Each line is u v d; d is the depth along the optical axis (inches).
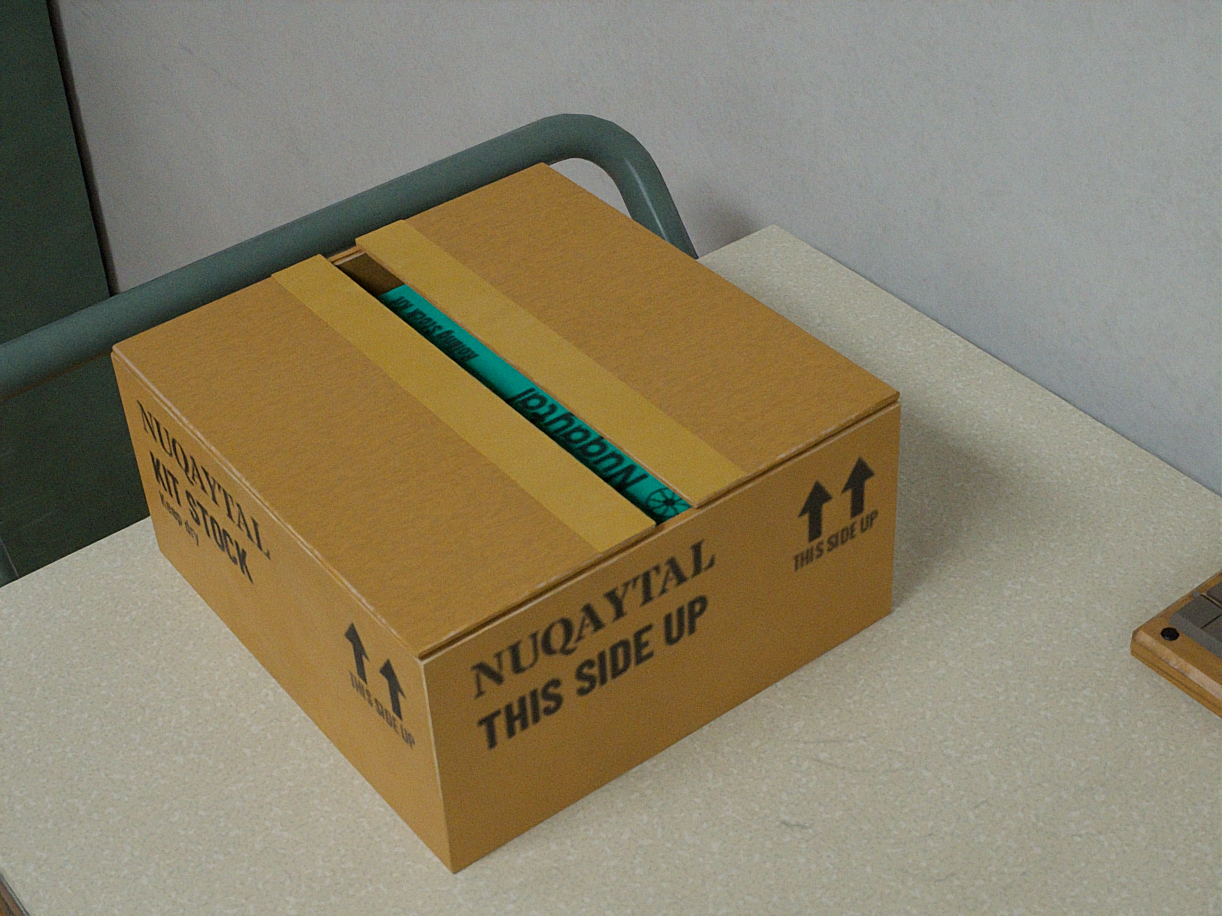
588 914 24.64
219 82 61.04
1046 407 32.48
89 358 31.88
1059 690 27.31
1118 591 28.85
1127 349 32.69
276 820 26.13
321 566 24.41
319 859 25.55
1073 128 31.61
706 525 25.01
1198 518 30.05
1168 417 32.53
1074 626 28.32
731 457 25.41
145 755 27.18
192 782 26.74
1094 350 33.38
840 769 26.38
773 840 25.45
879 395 26.30
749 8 37.39
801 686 27.67
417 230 30.23
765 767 26.48
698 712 26.89
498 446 25.81
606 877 25.11
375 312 28.46
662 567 24.87
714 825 25.71
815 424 25.87
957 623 28.51
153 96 66.56
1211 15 28.24
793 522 26.15
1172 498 30.46
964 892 24.58
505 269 29.21
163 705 27.95
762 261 36.41
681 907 24.65
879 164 36.13
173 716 27.77
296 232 33.56
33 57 71.12
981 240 34.65
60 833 26.06
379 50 50.98
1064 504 30.49
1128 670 27.54
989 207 34.11
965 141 33.92
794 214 38.97
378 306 28.58
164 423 27.50
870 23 34.68
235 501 26.24
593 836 25.67
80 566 30.48
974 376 33.26
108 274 79.45
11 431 78.37
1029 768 26.19
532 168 31.55
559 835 25.71
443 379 27.06
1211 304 30.66
